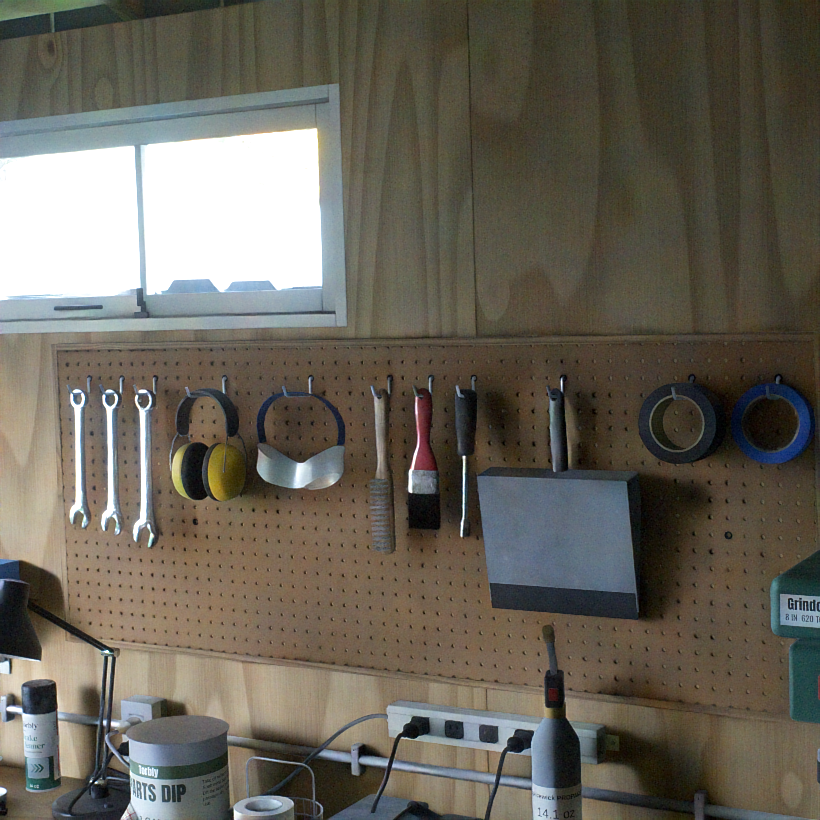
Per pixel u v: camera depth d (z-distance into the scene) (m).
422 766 2.466
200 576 2.655
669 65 2.189
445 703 2.458
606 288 2.264
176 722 2.601
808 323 2.119
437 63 2.373
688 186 2.189
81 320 2.775
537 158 2.302
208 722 2.595
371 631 2.488
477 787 2.441
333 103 2.472
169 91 2.634
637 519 2.222
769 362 2.126
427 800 2.489
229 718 2.678
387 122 2.426
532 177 2.309
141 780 2.499
